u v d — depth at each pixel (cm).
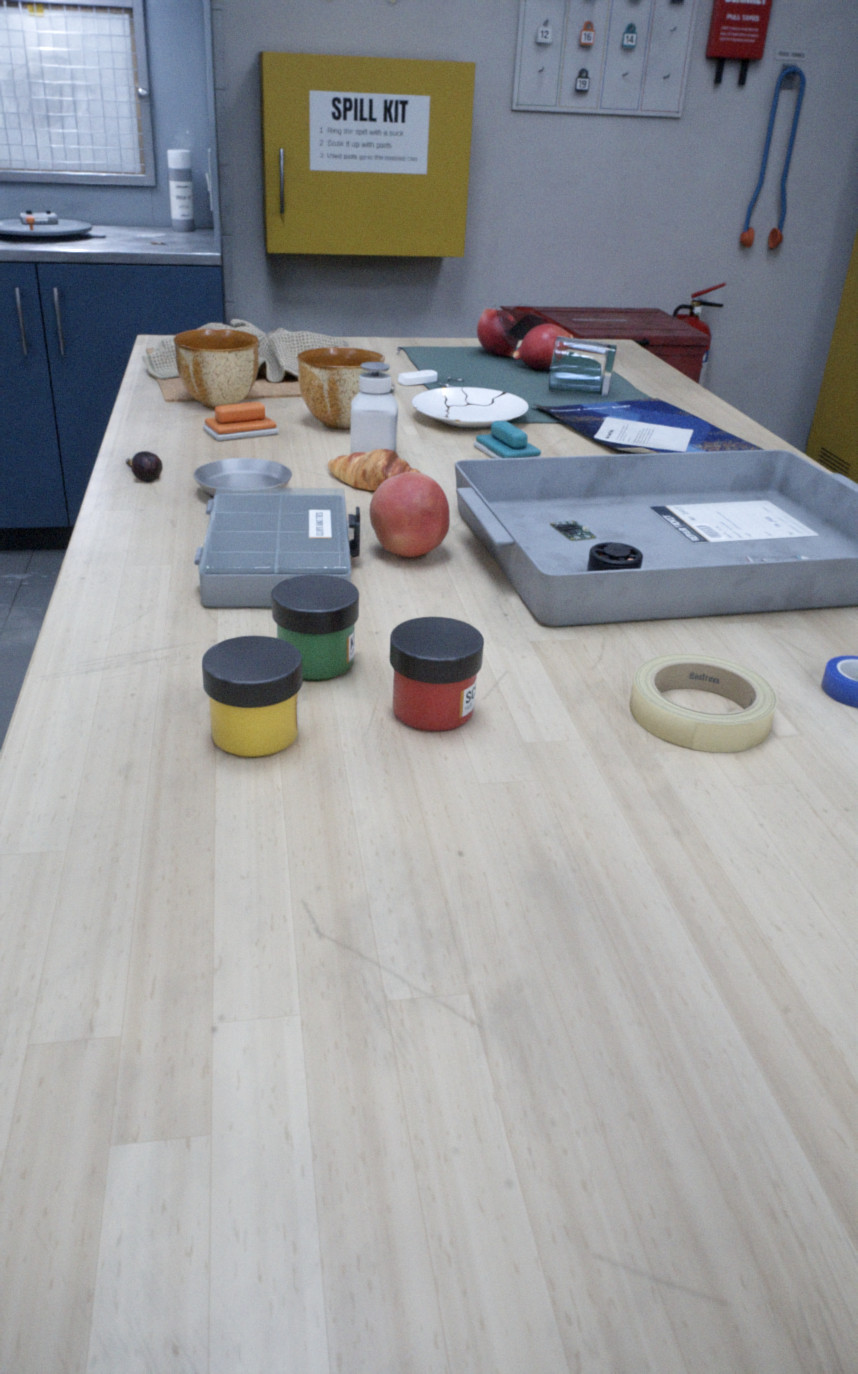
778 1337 39.2
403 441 134.5
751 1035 51.8
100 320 276.8
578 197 343.4
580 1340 38.8
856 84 340.0
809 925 58.9
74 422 288.6
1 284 268.7
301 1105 47.2
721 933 58.0
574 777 70.5
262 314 345.5
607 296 360.8
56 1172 43.8
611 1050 50.6
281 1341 38.3
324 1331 38.7
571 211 345.2
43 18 284.3
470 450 132.5
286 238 308.5
